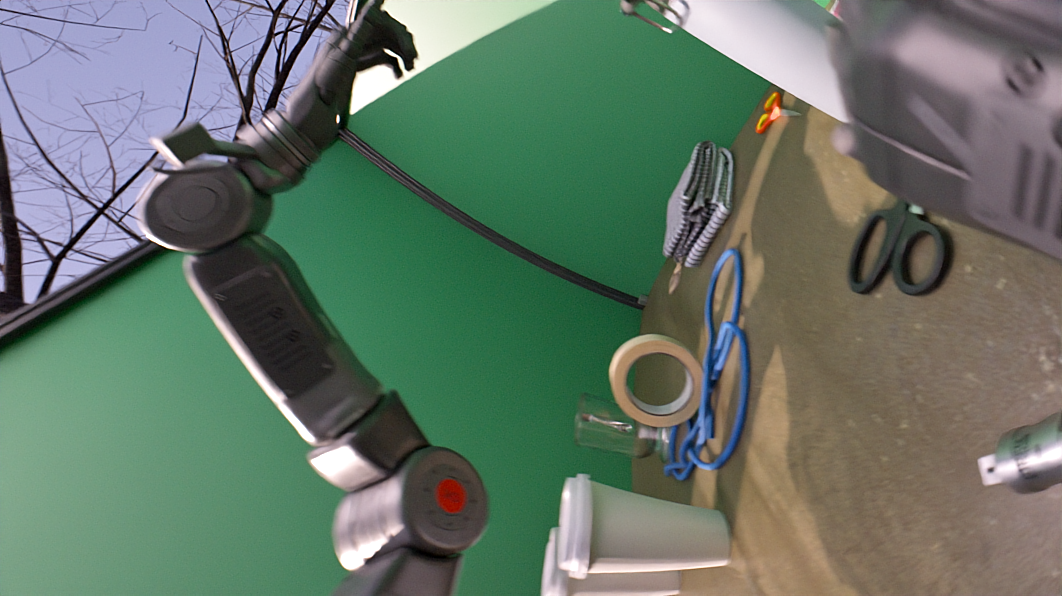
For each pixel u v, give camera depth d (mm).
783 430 218
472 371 244
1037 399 141
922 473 145
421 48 336
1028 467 103
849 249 288
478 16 401
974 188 88
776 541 151
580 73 534
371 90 267
